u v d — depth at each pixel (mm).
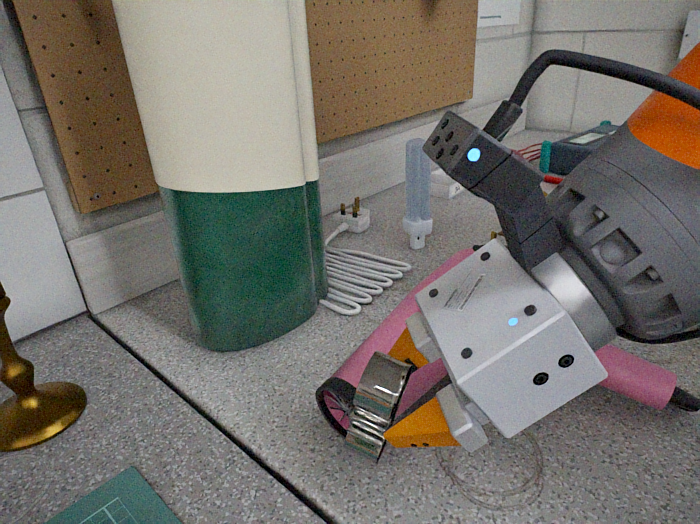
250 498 344
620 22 1061
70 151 498
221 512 335
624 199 228
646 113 245
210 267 447
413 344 312
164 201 431
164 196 427
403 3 798
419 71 877
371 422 285
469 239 700
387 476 354
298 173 465
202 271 449
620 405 404
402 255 666
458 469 357
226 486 354
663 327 236
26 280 516
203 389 447
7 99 462
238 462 372
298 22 434
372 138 868
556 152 917
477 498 335
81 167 510
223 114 394
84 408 432
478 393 244
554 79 1195
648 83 205
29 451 392
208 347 492
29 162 489
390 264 645
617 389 393
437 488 343
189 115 385
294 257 491
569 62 216
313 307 537
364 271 625
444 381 440
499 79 1139
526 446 372
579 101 1175
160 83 374
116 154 532
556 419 394
